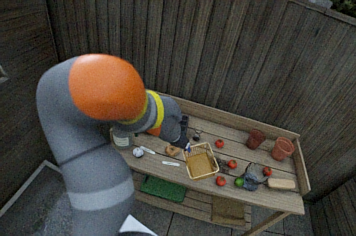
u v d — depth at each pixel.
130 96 0.316
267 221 1.161
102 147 0.345
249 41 1.048
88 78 0.273
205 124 1.349
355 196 1.290
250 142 1.202
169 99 0.642
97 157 0.318
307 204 1.872
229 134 1.311
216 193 0.960
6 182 1.176
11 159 1.188
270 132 1.297
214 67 1.227
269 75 1.145
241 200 0.950
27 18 1.019
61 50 1.438
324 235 1.460
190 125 1.317
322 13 0.829
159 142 1.158
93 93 0.276
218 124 1.372
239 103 1.345
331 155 1.403
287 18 0.904
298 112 1.256
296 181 1.078
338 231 1.331
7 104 1.064
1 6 0.850
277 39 0.995
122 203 0.322
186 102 1.326
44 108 0.301
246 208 1.573
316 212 1.688
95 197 0.295
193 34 1.119
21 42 1.036
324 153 1.409
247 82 1.224
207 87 1.328
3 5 0.857
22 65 1.099
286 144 1.192
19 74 1.095
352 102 1.071
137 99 0.341
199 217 1.463
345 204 1.362
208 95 1.379
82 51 1.403
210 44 1.130
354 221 1.223
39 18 1.104
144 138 1.161
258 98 1.274
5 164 1.143
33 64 1.188
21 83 1.131
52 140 0.310
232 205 1.566
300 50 0.985
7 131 1.109
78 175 0.296
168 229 1.528
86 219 0.295
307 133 1.346
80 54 1.425
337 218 1.391
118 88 0.292
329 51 0.931
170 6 1.036
